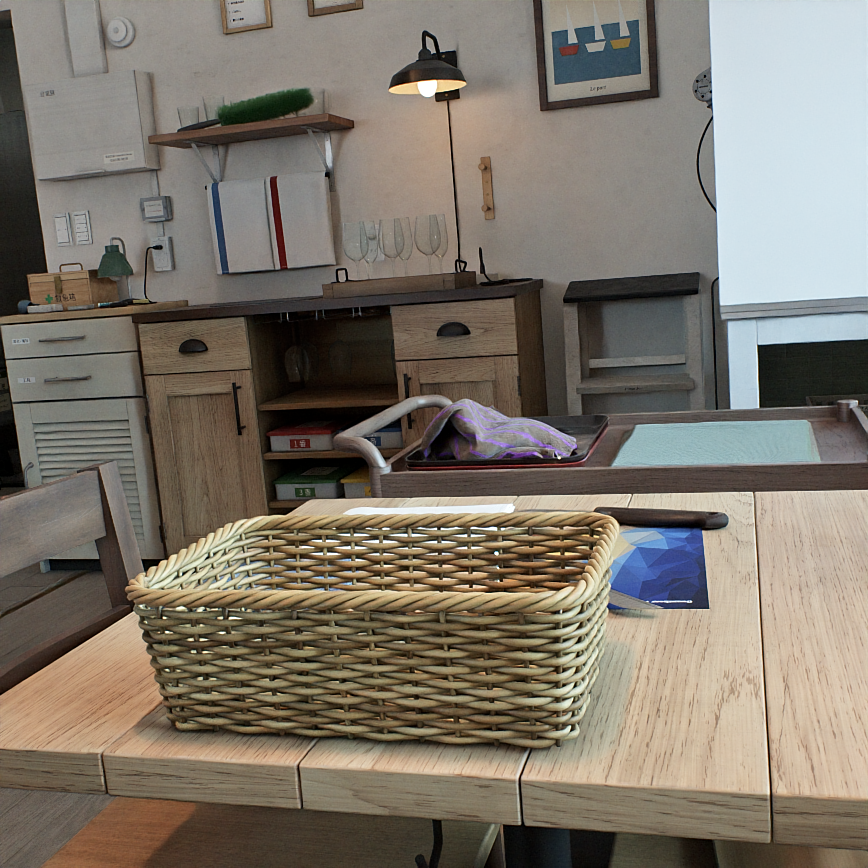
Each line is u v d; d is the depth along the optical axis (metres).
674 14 3.209
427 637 0.600
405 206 3.546
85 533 1.167
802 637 0.743
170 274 3.829
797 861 0.910
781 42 1.664
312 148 3.596
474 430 1.388
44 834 1.981
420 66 3.119
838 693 0.650
